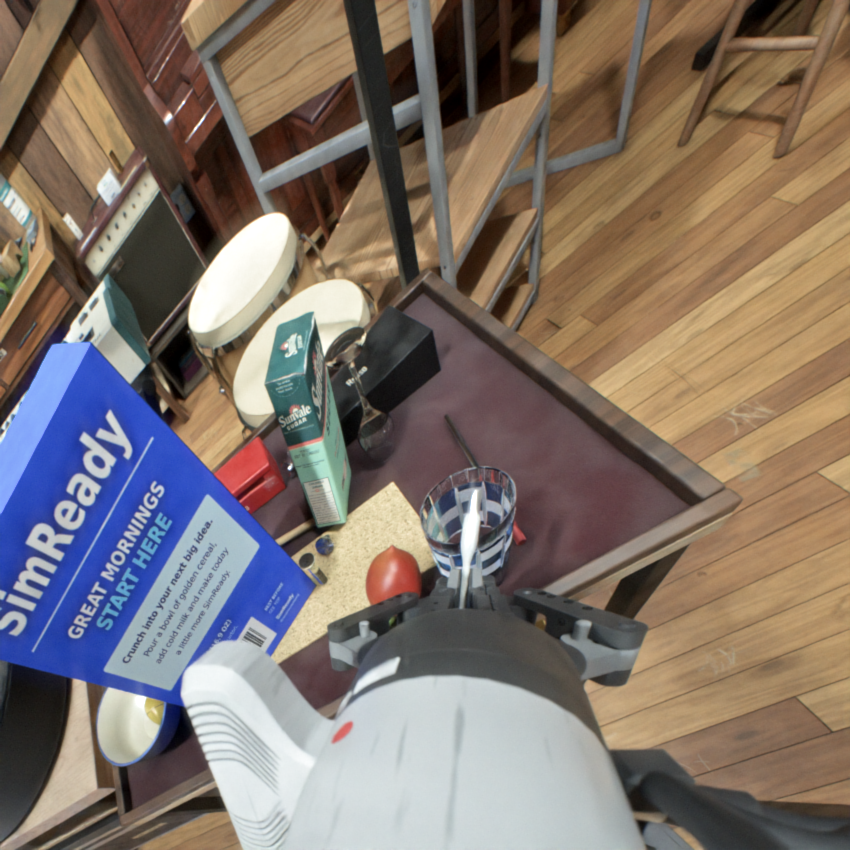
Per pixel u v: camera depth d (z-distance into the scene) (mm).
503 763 64
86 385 223
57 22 1425
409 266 481
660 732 857
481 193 892
